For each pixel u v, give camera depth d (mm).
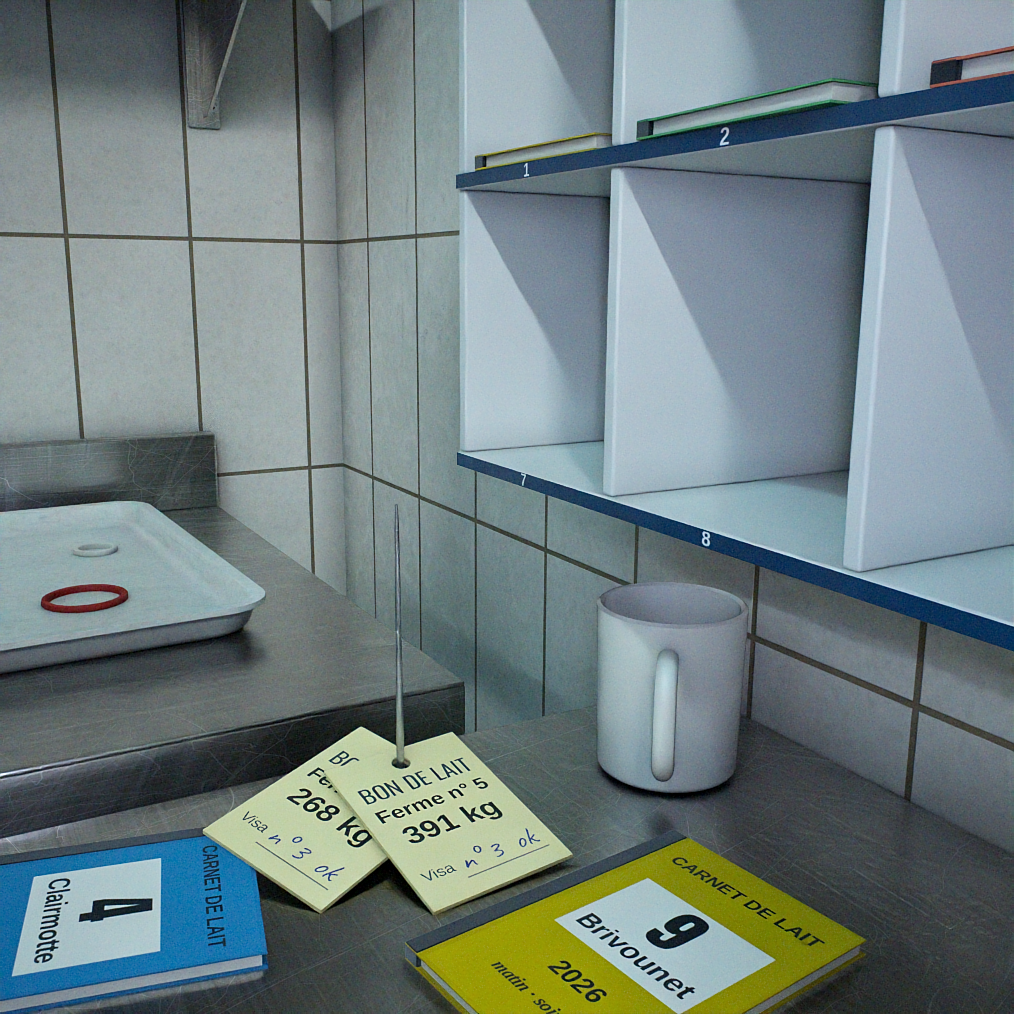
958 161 329
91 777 546
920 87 315
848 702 577
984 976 406
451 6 891
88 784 546
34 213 1021
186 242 1095
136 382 1096
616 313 444
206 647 704
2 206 1007
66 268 1044
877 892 462
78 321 1058
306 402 1190
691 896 445
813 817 526
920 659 532
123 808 557
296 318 1167
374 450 1137
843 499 459
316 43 1122
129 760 554
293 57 1113
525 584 878
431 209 961
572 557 809
